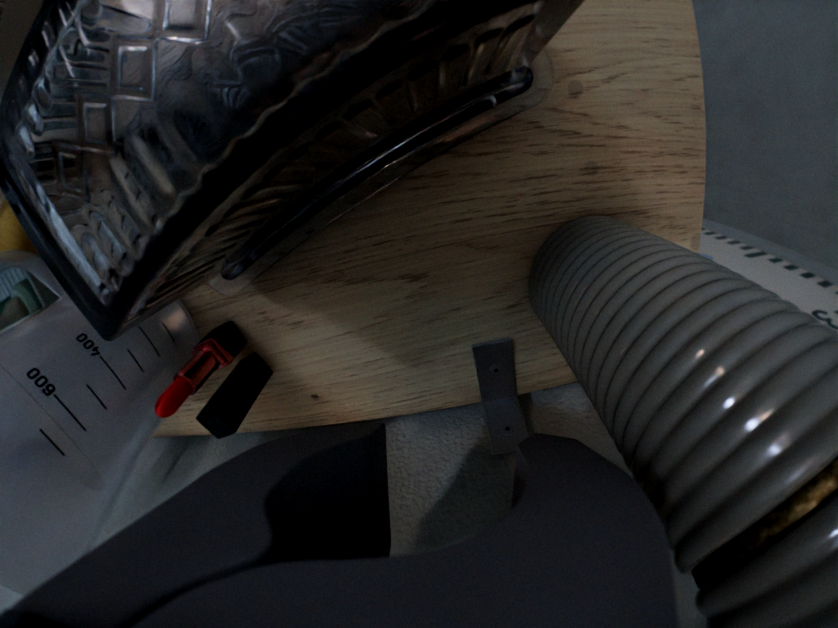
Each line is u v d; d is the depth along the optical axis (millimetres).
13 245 101
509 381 188
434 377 189
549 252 136
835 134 154
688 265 72
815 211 220
